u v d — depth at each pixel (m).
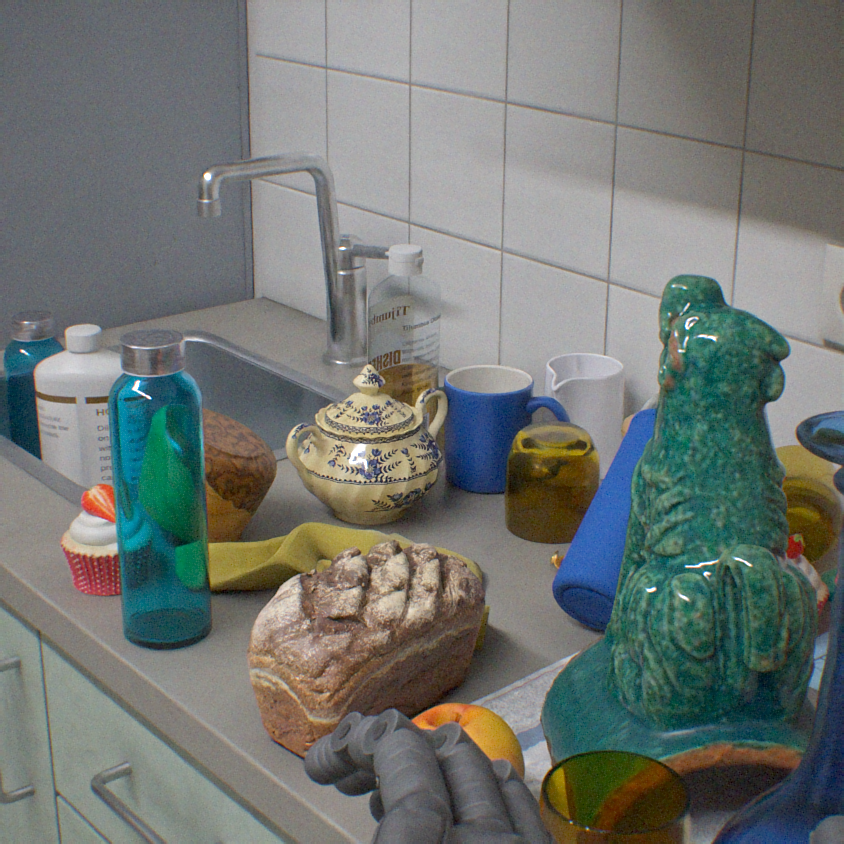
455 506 1.352
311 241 1.842
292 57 1.788
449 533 1.300
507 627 1.147
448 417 1.370
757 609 0.826
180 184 1.862
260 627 0.968
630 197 1.427
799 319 1.307
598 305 1.491
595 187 1.459
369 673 0.956
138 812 1.186
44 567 1.231
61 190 1.764
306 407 1.642
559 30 1.448
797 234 1.289
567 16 1.436
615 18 1.390
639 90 1.388
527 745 0.991
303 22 1.756
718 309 0.870
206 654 1.104
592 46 1.420
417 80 1.624
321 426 1.290
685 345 0.862
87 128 1.762
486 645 1.121
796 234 1.289
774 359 0.864
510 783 0.422
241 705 1.040
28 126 1.715
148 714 1.082
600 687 0.948
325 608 0.966
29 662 1.292
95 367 1.492
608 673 0.943
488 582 1.215
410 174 1.669
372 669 0.957
